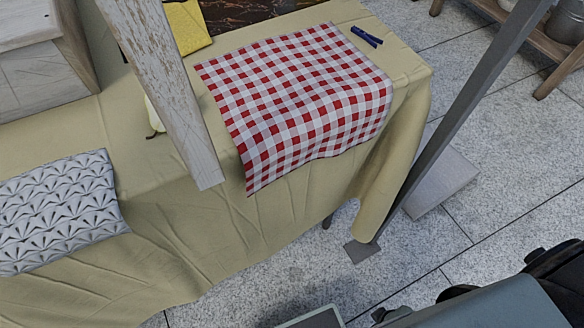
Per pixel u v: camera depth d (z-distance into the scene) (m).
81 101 0.540
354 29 0.631
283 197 0.698
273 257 1.246
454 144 1.538
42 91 0.502
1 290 0.464
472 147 1.528
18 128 0.509
